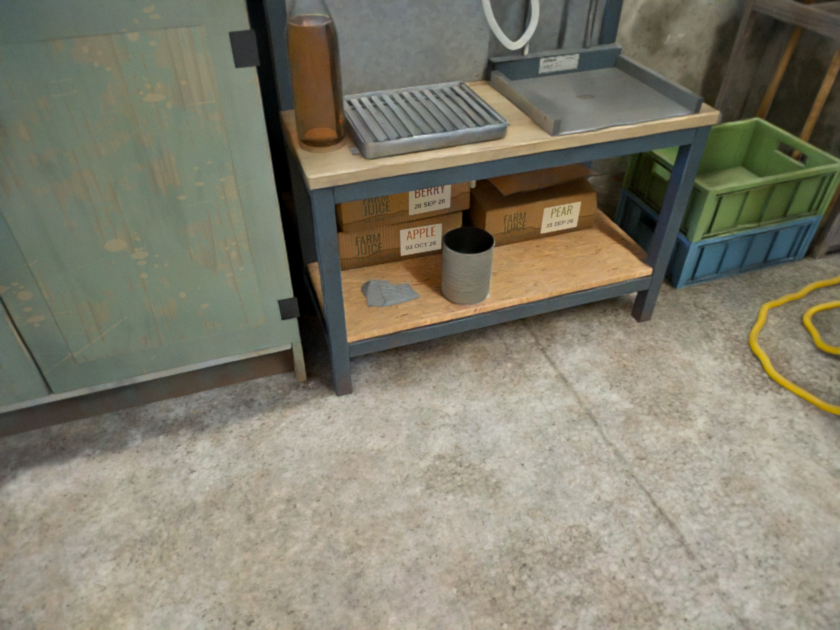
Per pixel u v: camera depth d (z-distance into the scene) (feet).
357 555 3.467
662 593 3.295
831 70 5.391
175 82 2.929
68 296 3.420
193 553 3.483
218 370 4.346
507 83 3.991
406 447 4.034
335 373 4.219
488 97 4.075
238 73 3.001
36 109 2.814
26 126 2.843
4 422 4.043
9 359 3.551
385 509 3.687
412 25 3.932
